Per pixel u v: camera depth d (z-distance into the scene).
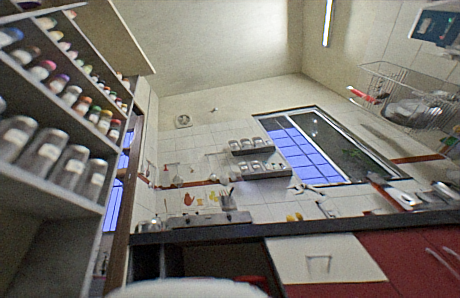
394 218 0.999
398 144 1.663
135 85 1.736
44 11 0.922
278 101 2.534
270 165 1.776
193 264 1.295
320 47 2.341
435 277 0.814
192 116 2.693
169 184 1.845
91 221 0.734
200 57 2.806
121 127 1.222
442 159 1.483
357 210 1.334
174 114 2.836
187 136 2.365
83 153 0.791
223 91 3.060
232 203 1.361
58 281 0.593
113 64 1.870
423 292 0.789
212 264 1.272
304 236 1.031
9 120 0.597
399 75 1.550
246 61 2.866
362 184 1.464
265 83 2.974
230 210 1.361
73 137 0.916
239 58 2.828
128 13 2.358
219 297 0.322
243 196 1.595
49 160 0.635
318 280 0.884
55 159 0.679
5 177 0.507
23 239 0.700
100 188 0.804
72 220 0.756
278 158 1.818
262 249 1.247
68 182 0.670
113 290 0.995
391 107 1.549
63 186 0.650
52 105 0.764
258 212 1.467
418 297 0.781
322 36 2.226
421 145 1.610
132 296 0.329
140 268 1.180
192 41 2.629
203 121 2.545
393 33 1.460
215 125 2.417
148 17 2.395
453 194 1.185
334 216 1.193
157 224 1.296
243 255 1.274
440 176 1.390
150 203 1.634
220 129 2.335
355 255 0.925
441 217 0.960
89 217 0.750
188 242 1.271
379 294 0.810
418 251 0.888
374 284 0.836
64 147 0.789
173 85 3.168
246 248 1.302
